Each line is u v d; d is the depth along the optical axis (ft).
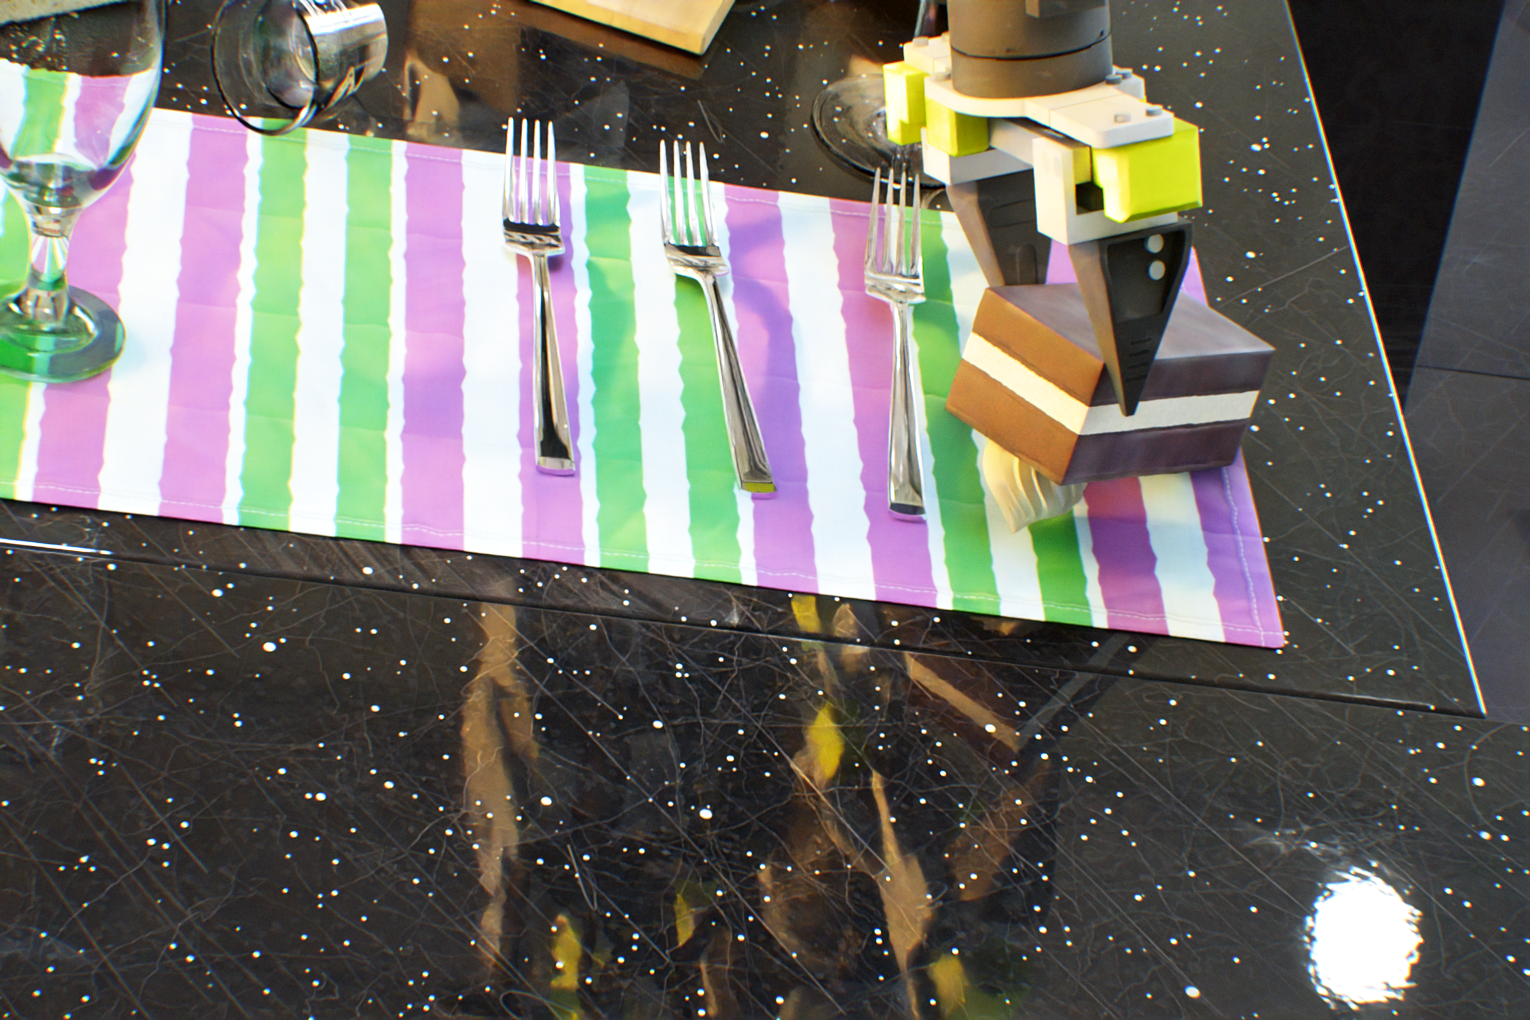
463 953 4.510
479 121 5.731
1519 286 12.247
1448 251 12.327
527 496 5.111
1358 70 9.985
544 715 4.824
